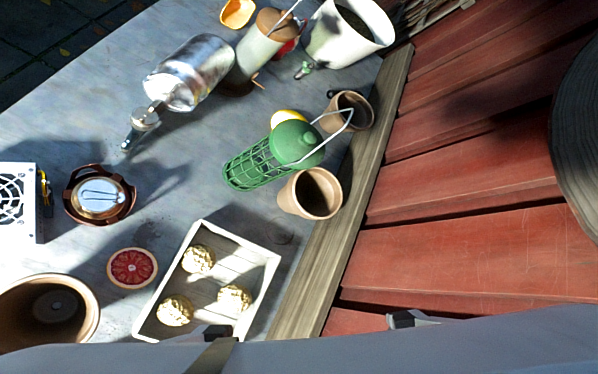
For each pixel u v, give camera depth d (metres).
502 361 0.061
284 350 0.080
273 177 0.497
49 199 0.388
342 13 0.780
